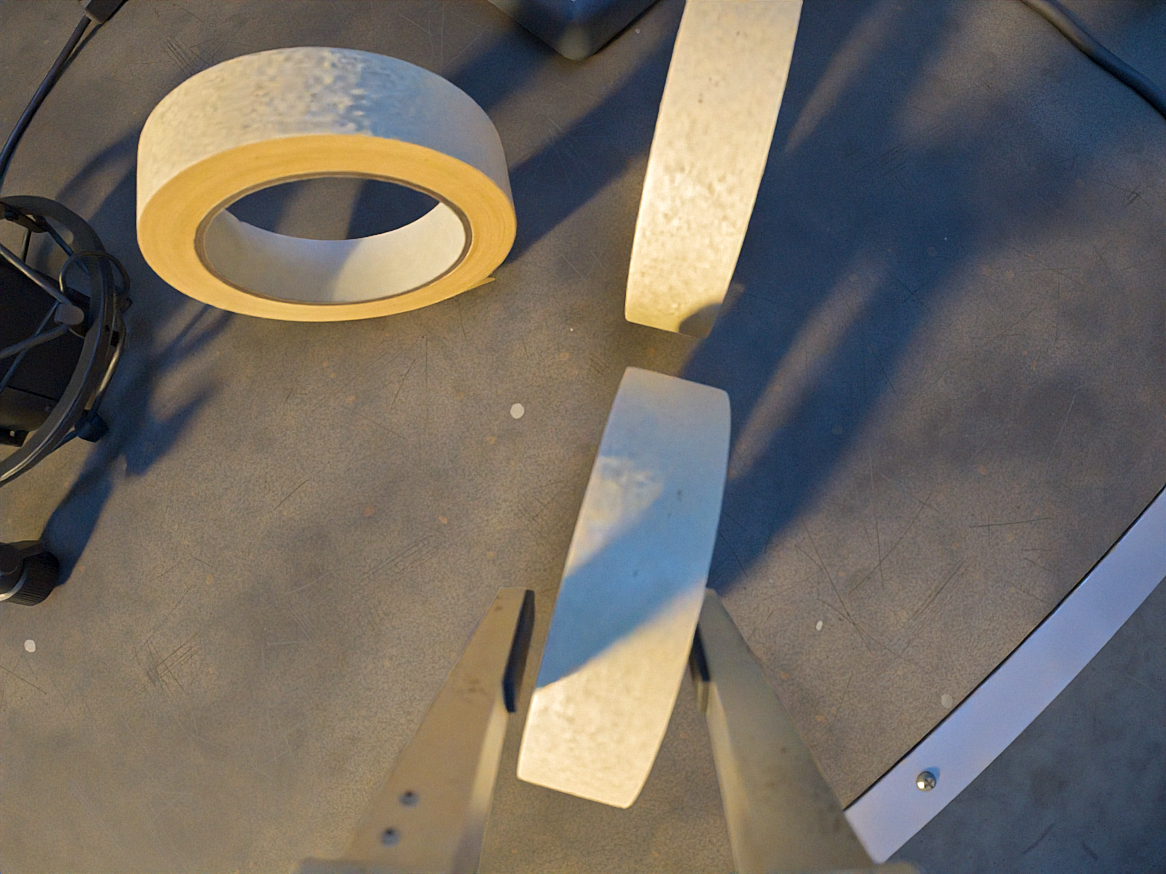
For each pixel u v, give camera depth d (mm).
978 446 219
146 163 138
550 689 110
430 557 219
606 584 109
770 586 214
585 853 201
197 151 128
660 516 113
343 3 260
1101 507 213
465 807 77
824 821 73
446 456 225
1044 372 222
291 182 246
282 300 203
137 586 221
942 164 237
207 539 223
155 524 225
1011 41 246
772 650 210
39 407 205
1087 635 206
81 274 244
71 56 264
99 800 208
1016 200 234
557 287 234
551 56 251
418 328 233
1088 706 1025
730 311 230
